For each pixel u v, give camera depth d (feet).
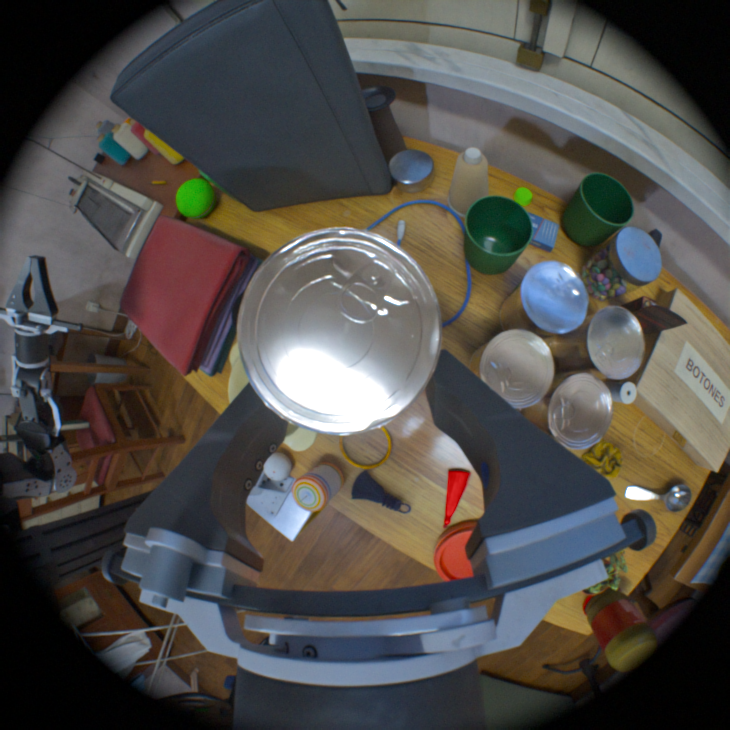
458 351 1.214
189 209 1.456
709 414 0.742
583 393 0.767
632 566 0.882
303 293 0.332
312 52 0.536
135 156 2.196
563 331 0.793
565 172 1.068
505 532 0.188
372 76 1.096
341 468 1.298
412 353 0.331
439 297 1.250
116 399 5.322
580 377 0.771
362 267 0.323
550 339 1.119
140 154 2.195
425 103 1.150
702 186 0.529
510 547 0.177
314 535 3.880
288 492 2.331
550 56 0.613
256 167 1.096
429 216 1.287
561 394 0.786
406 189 1.289
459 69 0.791
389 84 1.113
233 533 0.232
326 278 0.330
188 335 1.245
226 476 0.285
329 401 0.338
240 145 0.934
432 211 1.285
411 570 3.495
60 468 0.988
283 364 0.337
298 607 0.174
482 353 0.859
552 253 1.136
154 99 0.587
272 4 0.361
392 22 0.776
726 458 2.026
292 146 0.973
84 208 2.352
